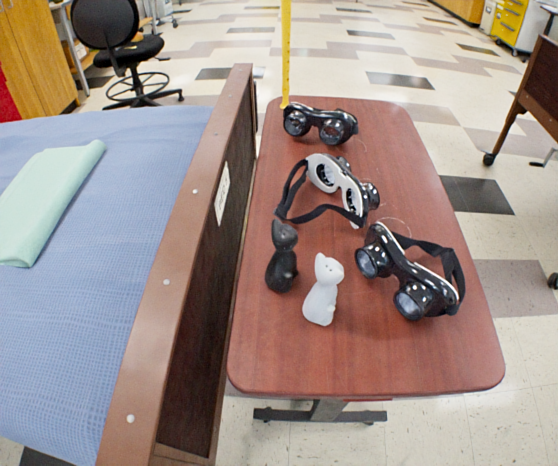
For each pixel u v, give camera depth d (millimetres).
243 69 808
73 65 2468
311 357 392
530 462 773
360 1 5357
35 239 546
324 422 883
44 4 1777
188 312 408
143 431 264
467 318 416
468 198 1629
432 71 2879
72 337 446
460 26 4501
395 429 913
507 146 1998
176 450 331
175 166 723
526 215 1540
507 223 1502
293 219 523
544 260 1333
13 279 512
